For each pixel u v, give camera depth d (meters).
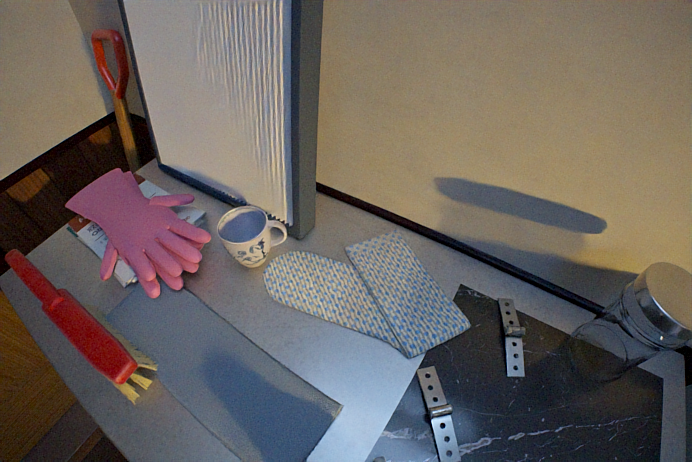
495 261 0.413
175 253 0.400
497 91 0.271
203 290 0.396
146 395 0.309
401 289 0.389
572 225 0.317
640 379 0.308
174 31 0.350
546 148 0.281
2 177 0.548
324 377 0.329
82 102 0.634
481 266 0.417
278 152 0.376
